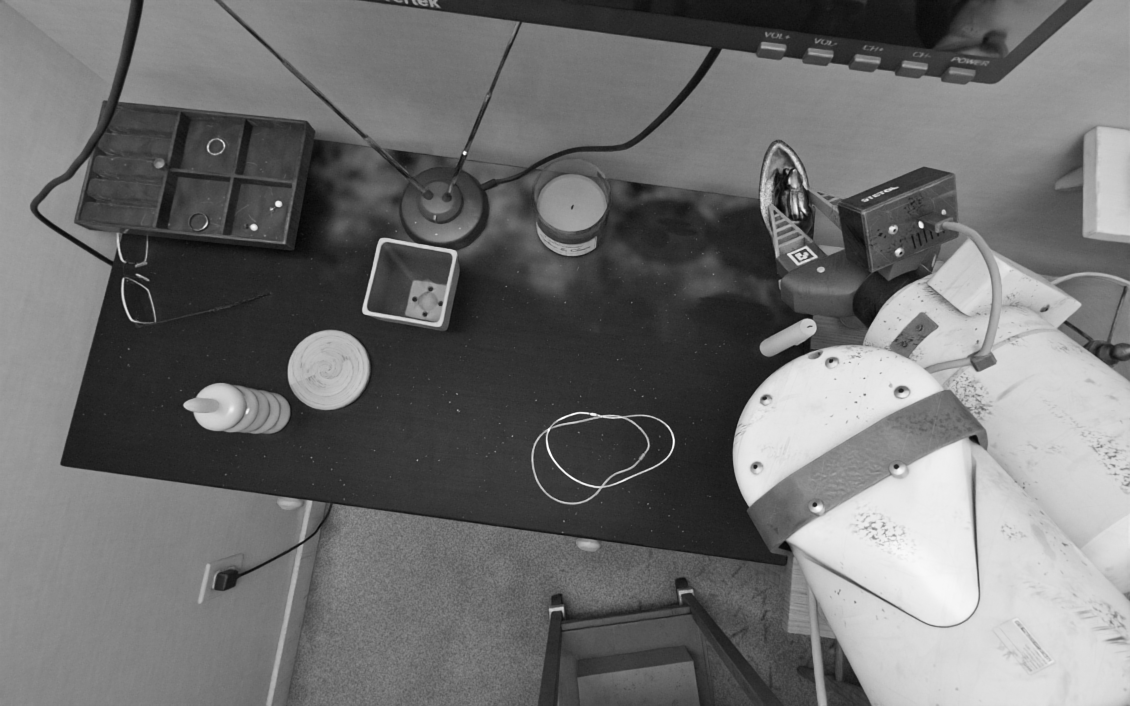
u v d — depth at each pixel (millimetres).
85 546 799
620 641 1294
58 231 660
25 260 662
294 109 739
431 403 727
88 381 725
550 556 1530
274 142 687
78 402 721
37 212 620
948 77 270
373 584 1513
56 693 784
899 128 610
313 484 710
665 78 581
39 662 752
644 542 706
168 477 709
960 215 776
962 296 371
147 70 695
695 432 726
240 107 752
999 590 214
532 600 1513
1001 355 350
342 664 1484
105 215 656
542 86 621
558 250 732
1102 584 217
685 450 723
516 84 624
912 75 272
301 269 749
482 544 1532
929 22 244
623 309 748
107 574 845
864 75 539
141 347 732
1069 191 658
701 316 748
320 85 677
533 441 722
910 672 221
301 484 710
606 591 1519
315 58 627
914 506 231
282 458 714
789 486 260
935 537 225
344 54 613
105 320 736
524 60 583
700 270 757
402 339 738
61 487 749
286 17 568
